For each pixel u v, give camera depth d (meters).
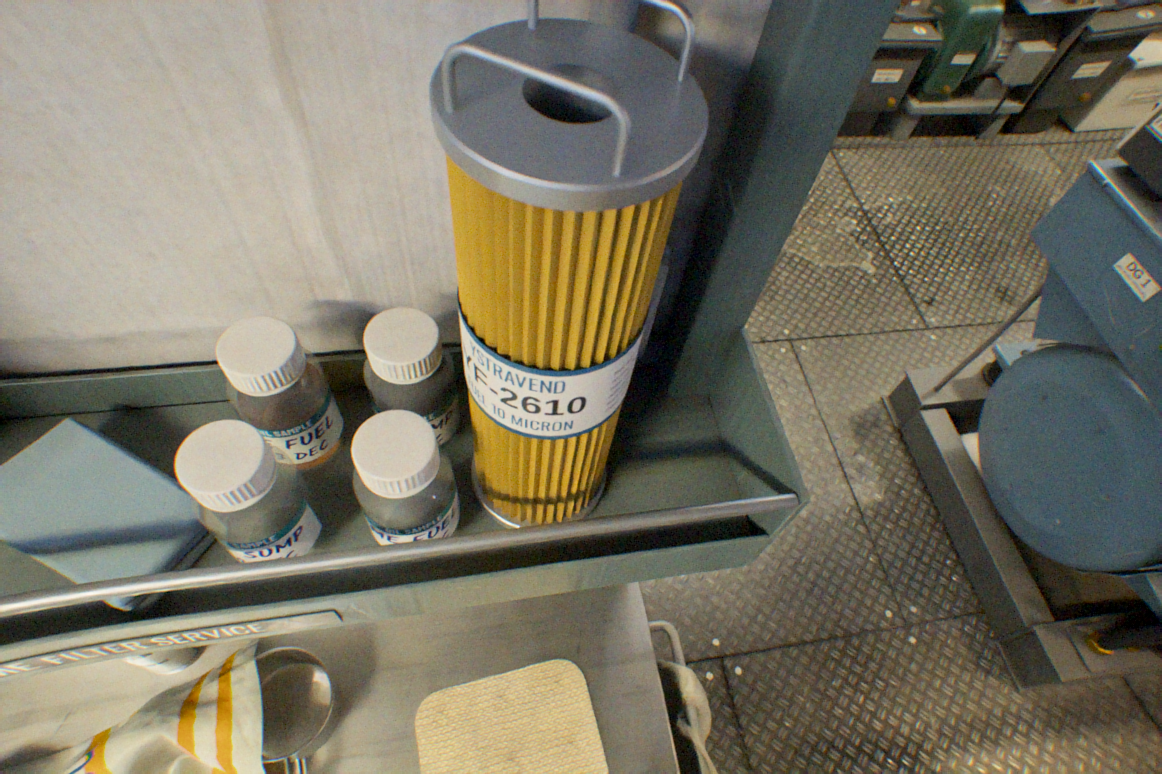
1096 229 1.295
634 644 0.726
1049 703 1.588
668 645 1.561
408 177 0.322
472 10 0.261
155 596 0.349
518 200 0.185
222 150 0.293
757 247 0.343
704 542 0.407
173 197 0.308
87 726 0.633
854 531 1.771
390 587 0.350
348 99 0.283
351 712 0.661
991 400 1.642
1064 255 1.365
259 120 0.284
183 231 0.325
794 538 1.741
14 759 0.620
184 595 0.358
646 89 0.205
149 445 0.400
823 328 2.142
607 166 0.184
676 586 1.638
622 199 0.185
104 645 0.338
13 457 0.363
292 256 0.351
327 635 0.696
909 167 2.646
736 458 0.427
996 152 2.769
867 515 1.801
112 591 0.288
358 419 0.425
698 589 1.640
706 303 0.376
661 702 0.698
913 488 1.862
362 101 0.285
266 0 0.245
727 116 0.325
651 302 0.373
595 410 0.291
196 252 0.337
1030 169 2.731
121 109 0.271
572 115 0.223
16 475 0.357
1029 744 1.534
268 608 0.339
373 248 0.356
